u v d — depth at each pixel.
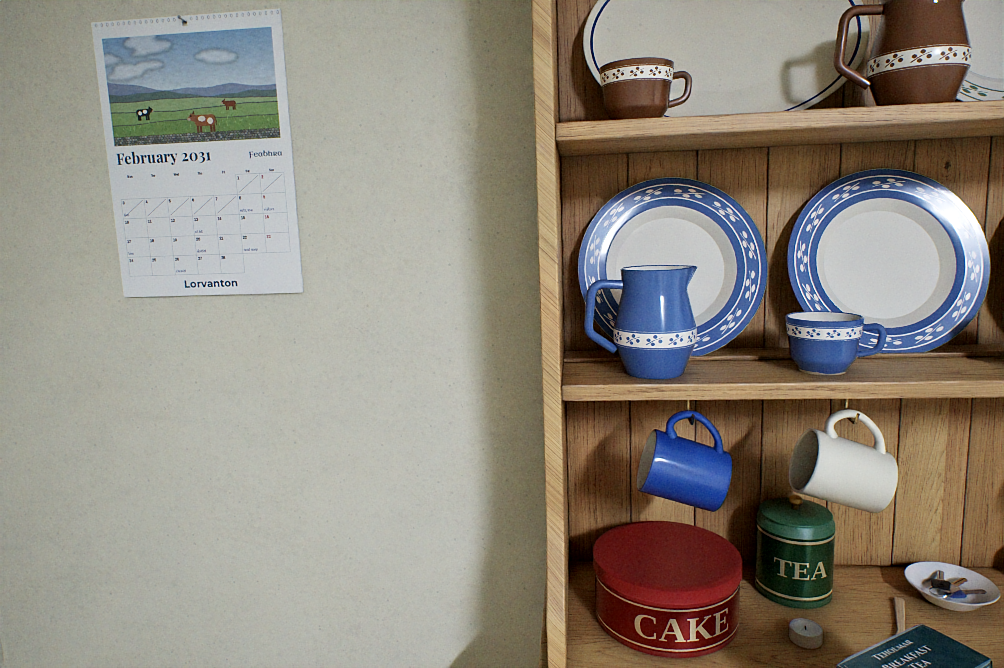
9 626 1.228
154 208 1.064
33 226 1.099
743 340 0.976
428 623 1.139
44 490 1.175
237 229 1.055
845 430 0.982
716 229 0.938
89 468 1.159
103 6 1.029
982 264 0.886
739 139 0.814
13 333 1.133
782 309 0.964
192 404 1.120
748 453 1.002
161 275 1.080
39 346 1.132
